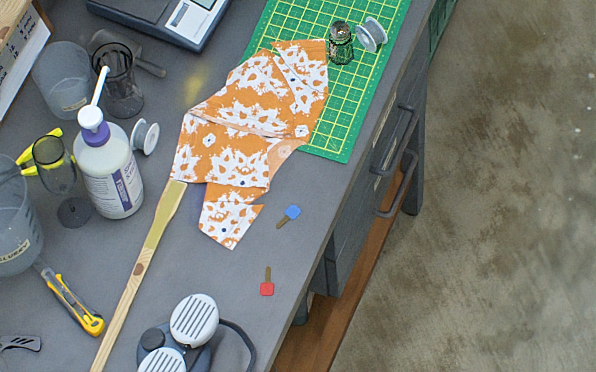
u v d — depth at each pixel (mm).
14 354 2420
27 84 2653
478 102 3618
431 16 3449
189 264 2474
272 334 2409
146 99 2623
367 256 3232
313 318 3175
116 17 2667
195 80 2633
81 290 2465
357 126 2569
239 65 2639
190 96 2620
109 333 2419
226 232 2493
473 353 3329
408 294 3403
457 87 3640
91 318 2427
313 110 2585
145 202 2531
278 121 2568
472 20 3725
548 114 3591
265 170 2529
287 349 3147
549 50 3673
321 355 3136
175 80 2636
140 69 2651
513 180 3517
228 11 2696
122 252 2492
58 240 2509
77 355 2413
